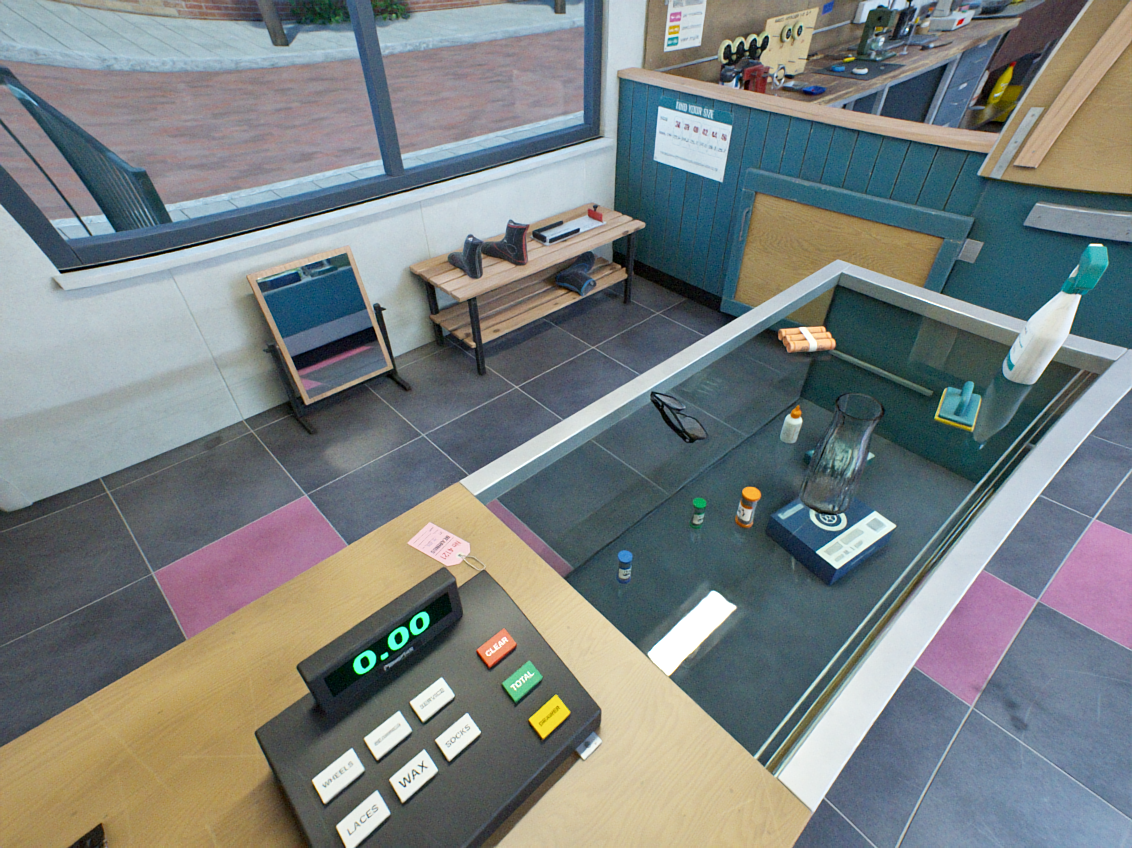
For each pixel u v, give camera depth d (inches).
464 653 29.21
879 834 59.33
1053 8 193.44
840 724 29.85
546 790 27.55
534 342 123.20
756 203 107.96
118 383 89.13
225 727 29.75
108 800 28.08
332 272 96.57
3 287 77.72
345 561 36.87
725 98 108.55
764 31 123.73
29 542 85.18
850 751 28.96
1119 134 77.71
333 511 88.66
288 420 104.08
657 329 127.15
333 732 26.36
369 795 25.23
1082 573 81.85
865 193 99.35
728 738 29.27
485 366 116.64
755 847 26.12
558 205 129.06
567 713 28.05
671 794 27.47
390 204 101.28
